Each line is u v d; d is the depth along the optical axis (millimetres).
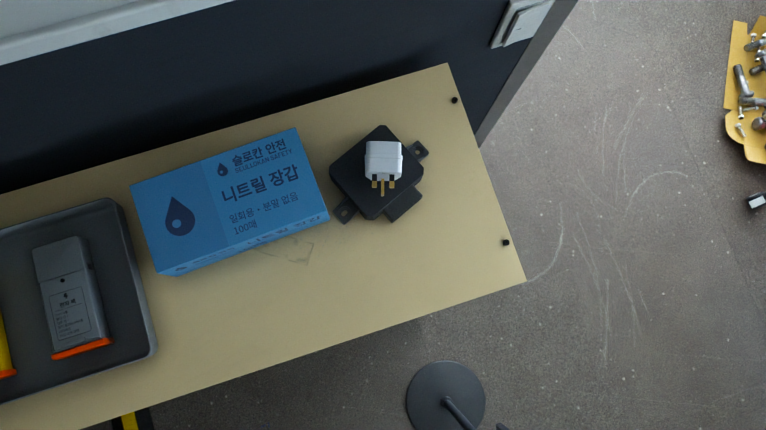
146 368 705
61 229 728
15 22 448
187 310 718
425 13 687
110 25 476
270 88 752
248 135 759
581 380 1881
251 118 829
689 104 2055
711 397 1884
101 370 674
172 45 582
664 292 1938
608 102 2048
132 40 551
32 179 792
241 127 761
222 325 716
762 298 1944
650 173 2008
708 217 1987
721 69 2082
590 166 2006
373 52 746
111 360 703
